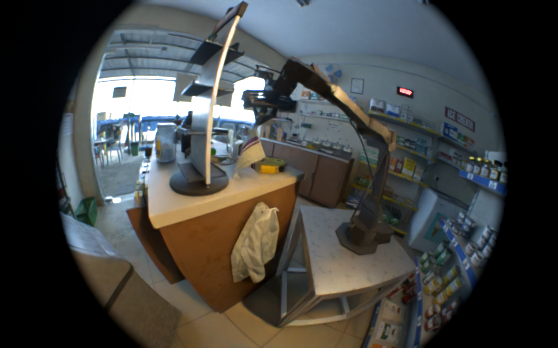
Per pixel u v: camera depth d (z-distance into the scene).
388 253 0.366
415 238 1.064
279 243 0.723
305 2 0.739
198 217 0.284
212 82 0.247
